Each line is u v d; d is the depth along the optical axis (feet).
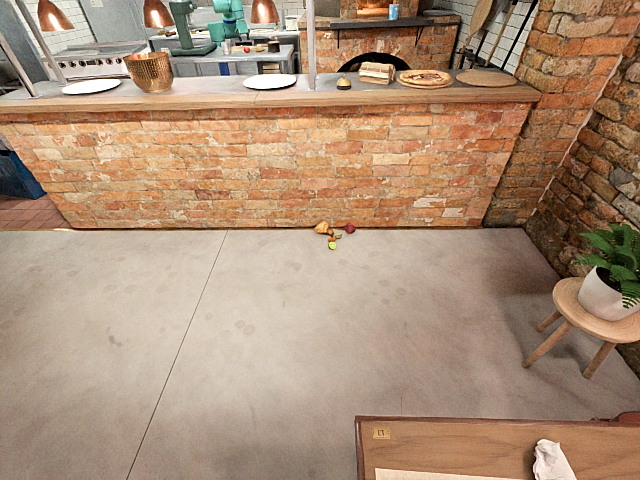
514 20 7.557
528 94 5.161
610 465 1.789
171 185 6.812
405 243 6.947
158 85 5.810
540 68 5.325
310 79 5.564
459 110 5.531
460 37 10.691
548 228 6.468
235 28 11.294
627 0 4.376
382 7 13.789
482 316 5.408
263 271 6.426
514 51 7.560
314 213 7.221
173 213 7.385
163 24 5.314
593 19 4.548
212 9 13.950
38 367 4.955
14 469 3.907
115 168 6.584
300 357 4.935
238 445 4.026
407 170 6.366
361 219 7.293
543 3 5.214
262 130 5.930
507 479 1.754
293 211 7.208
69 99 5.784
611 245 3.608
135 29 13.472
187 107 5.498
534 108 5.490
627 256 3.320
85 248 7.189
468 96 5.214
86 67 10.538
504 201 6.769
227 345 5.142
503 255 6.550
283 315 5.565
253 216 7.343
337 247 6.921
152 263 6.724
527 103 5.414
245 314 5.610
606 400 4.294
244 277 6.313
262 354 4.997
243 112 5.699
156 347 5.158
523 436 1.914
